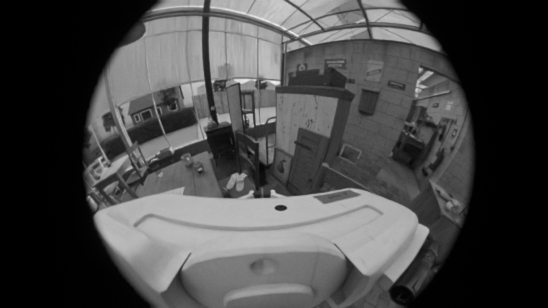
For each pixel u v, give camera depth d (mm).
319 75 653
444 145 626
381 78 995
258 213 54
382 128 1311
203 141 2046
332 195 76
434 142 957
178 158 1763
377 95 1130
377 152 1507
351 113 1671
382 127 1305
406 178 1461
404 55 530
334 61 1432
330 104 676
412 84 655
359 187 293
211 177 602
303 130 941
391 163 1978
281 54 2117
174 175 579
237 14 986
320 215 50
